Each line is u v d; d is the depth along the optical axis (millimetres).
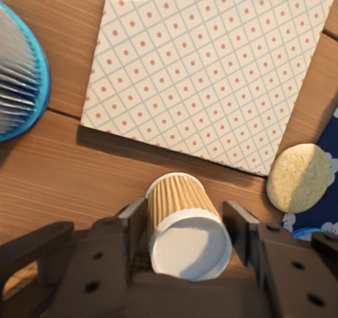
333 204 172
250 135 131
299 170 147
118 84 110
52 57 111
